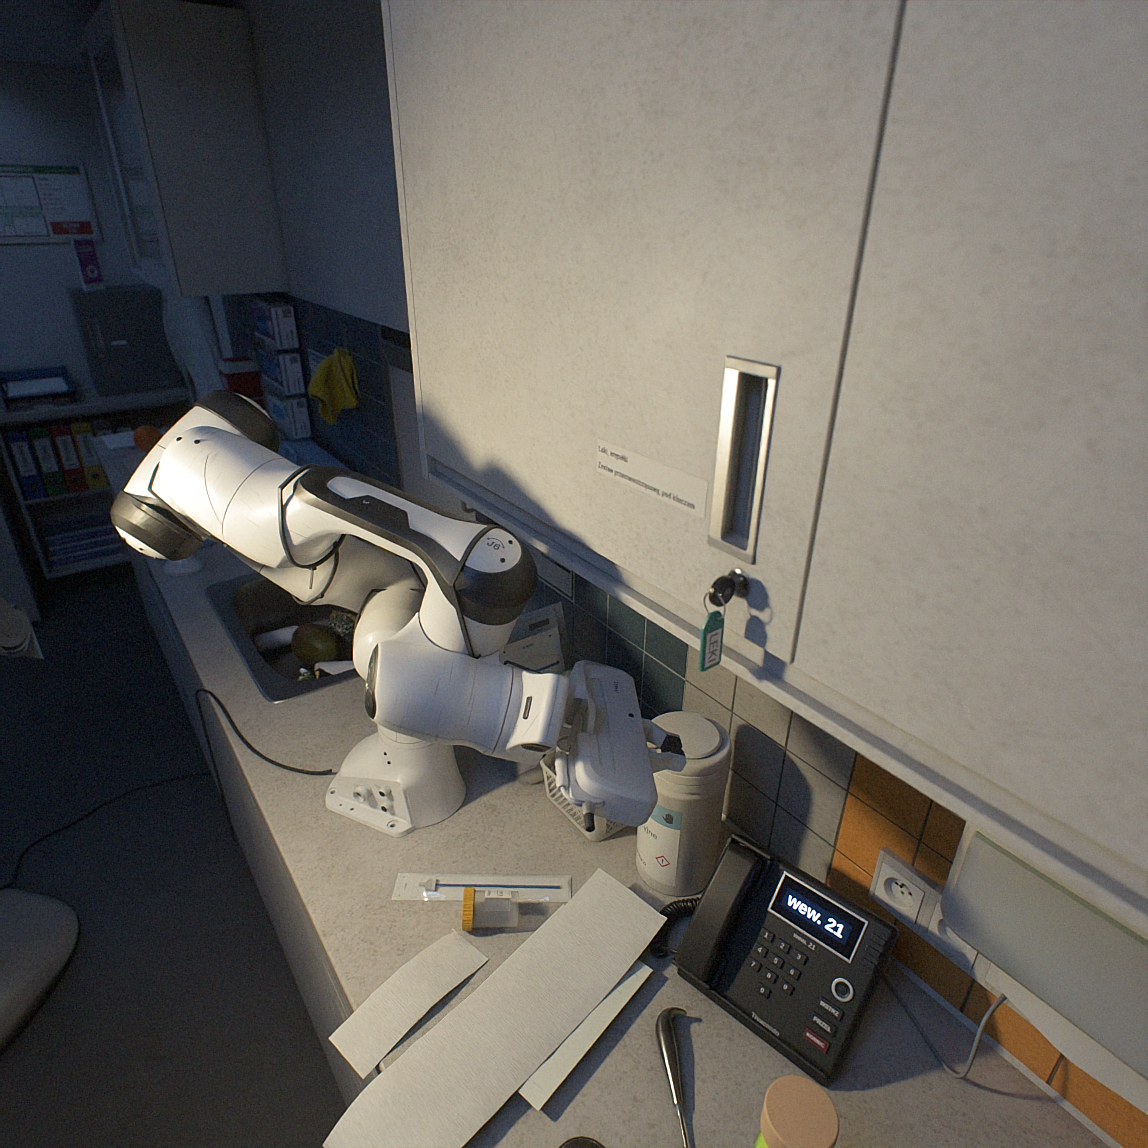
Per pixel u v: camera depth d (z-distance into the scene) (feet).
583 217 1.938
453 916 3.314
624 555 2.173
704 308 1.678
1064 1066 2.611
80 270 10.922
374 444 6.664
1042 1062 2.679
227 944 6.380
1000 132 1.113
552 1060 2.709
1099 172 1.028
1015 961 2.175
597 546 2.277
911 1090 2.681
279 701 4.700
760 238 1.508
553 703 2.141
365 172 5.438
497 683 2.283
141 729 8.935
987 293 1.185
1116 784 1.216
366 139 5.286
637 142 1.716
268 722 4.523
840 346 1.423
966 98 1.139
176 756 8.510
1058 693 1.255
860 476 1.460
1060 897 2.011
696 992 3.006
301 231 6.873
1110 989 1.963
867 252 1.331
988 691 1.357
